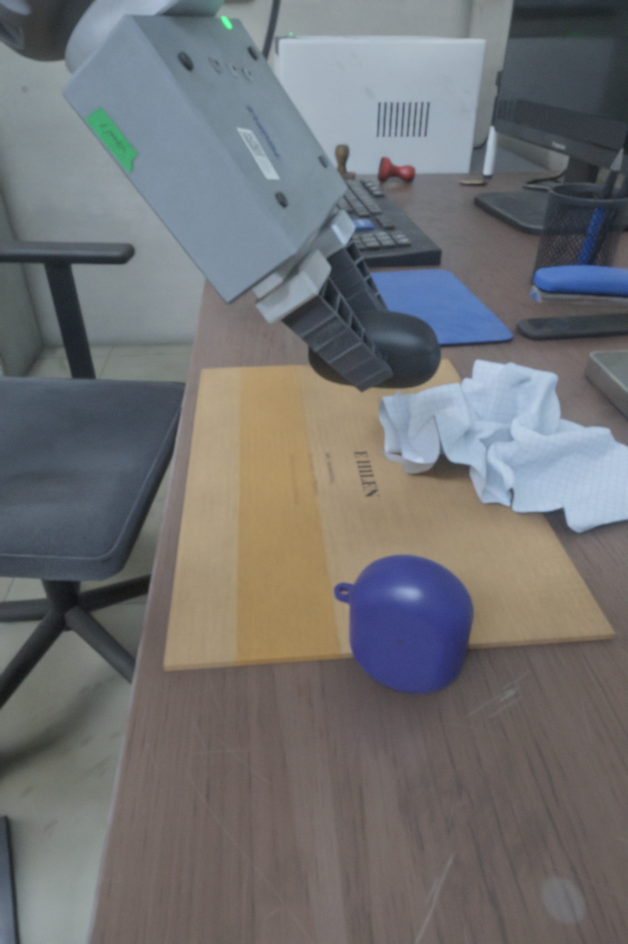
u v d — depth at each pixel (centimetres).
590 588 32.2
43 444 92.9
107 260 101.0
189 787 23.8
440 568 24.2
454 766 24.5
